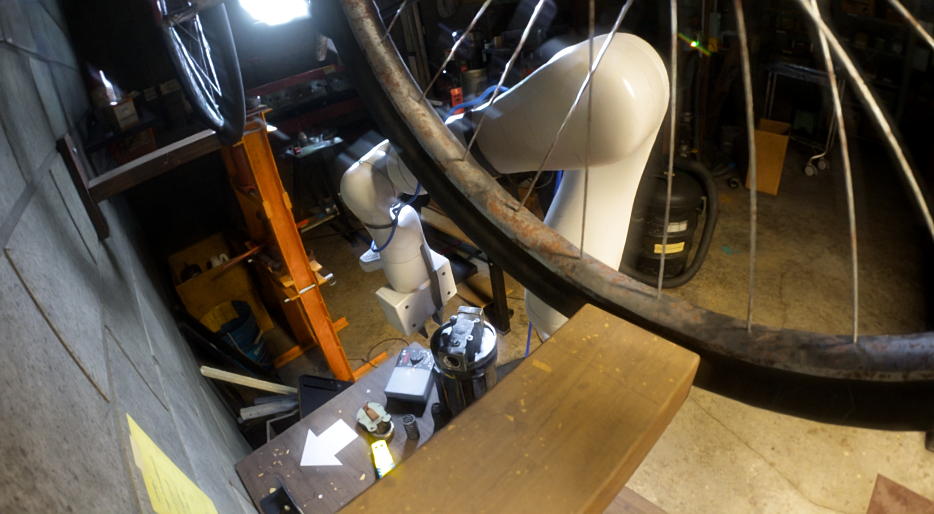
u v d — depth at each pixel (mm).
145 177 778
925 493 1096
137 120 1118
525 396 218
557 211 415
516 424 205
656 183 2213
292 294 1679
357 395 1006
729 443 1555
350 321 2488
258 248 1878
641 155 358
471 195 319
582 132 289
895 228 2601
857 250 2454
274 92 2602
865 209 2872
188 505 385
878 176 3339
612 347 239
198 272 2227
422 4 3485
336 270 2957
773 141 3002
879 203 2926
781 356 194
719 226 2896
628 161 364
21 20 517
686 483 1453
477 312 754
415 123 325
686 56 2915
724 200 3199
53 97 727
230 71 641
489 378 750
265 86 2596
